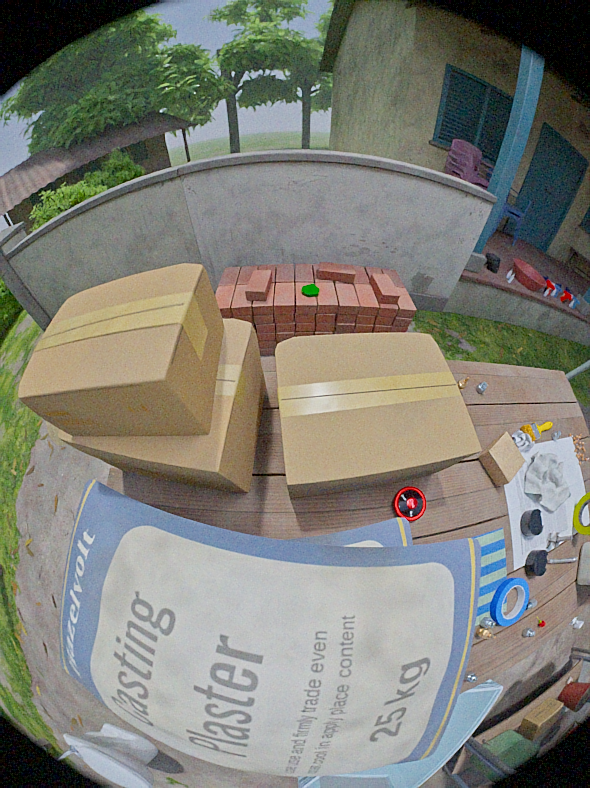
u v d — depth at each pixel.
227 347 0.339
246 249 1.338
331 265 1.238
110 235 1.054
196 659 0.128
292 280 1.264
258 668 0.127
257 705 0.100
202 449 0.269
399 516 0.401
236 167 0.860
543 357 1.617
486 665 0.223
